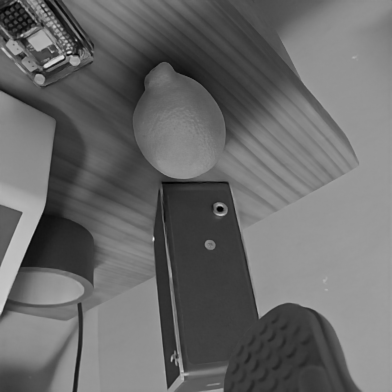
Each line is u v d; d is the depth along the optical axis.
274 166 0.299
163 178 0.292
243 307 0.239
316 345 0.065
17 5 0.148
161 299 0.304
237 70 0.215
